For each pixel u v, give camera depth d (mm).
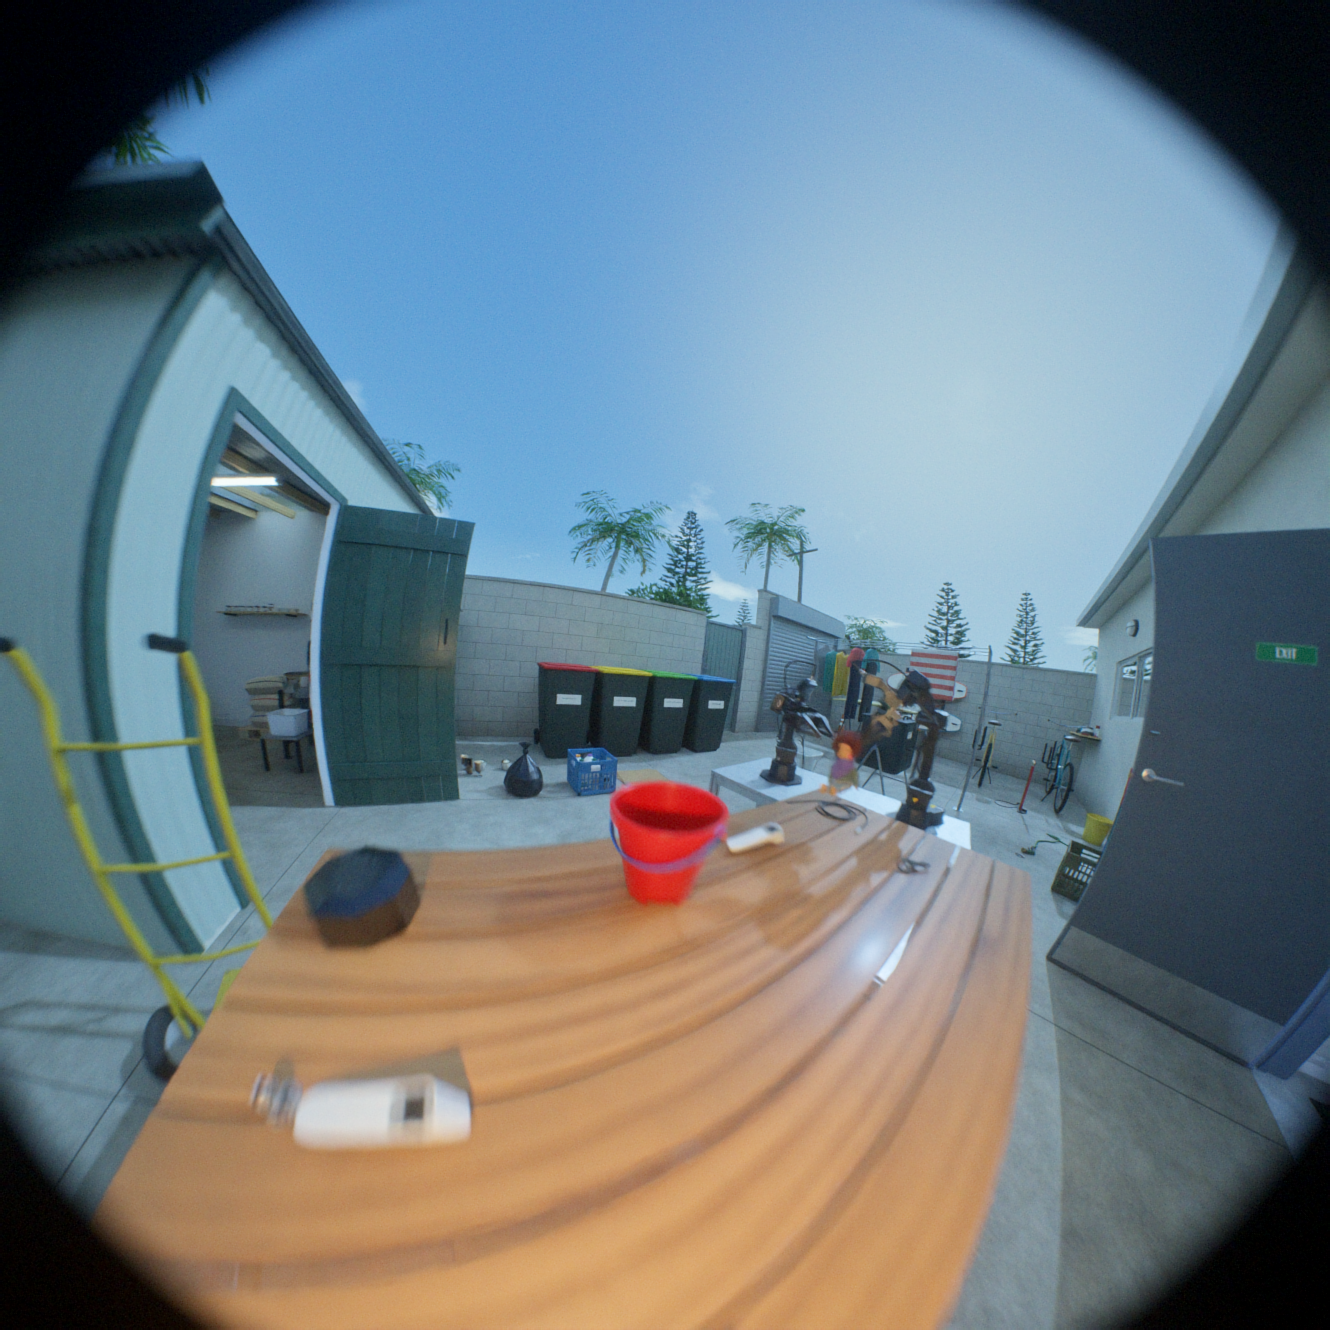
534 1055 159
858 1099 111
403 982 184
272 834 806
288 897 579
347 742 1319
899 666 5471
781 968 296
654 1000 249
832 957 302
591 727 3667
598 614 3984
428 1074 107
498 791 2150
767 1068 161
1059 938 486
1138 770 376
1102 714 1773
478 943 278
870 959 285
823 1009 222
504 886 401
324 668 1179
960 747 4202
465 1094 103
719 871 528
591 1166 72
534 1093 123
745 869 540
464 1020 172
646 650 4414
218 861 367
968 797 2533
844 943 325
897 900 399
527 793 2130
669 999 251
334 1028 100
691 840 370
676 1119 116
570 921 367
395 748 1542
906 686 629
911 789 847
